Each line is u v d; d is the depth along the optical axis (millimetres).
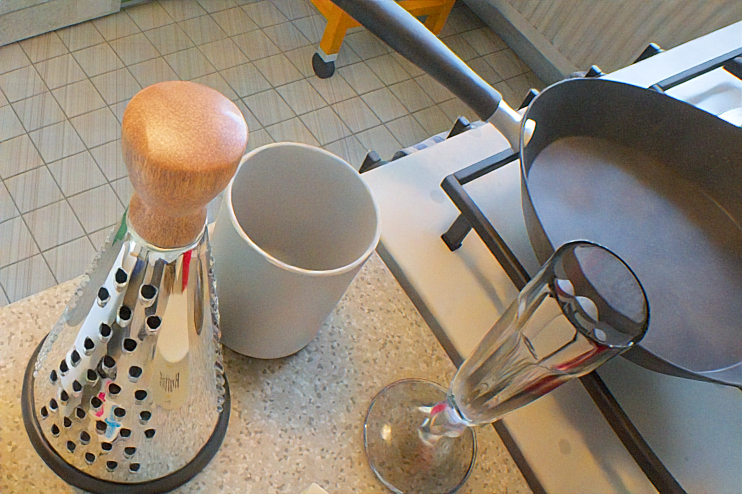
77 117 1687
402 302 432
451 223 472
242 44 1826
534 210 375
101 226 1538
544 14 1637
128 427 326
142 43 1817
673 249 410
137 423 323
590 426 397
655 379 412
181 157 201
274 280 339
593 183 436
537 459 387
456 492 372
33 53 1794
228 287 373
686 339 376
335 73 1786
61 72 1760
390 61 1821
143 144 204
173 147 202
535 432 396
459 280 449
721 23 1268
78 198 1573
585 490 376
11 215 1550
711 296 392
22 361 412
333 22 1612
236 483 378
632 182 439
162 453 347
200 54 1802
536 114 427
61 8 1761
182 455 358
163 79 1753
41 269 1486
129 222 250
